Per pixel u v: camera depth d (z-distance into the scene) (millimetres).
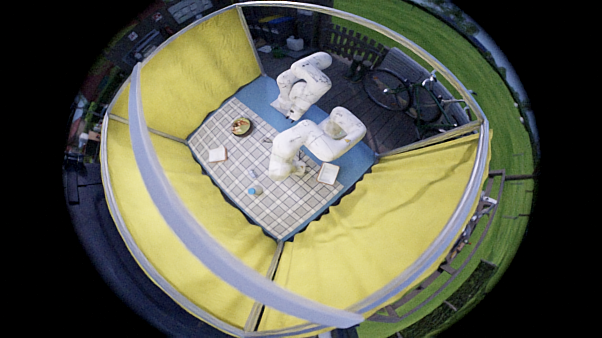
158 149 504
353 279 197
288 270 404
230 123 818
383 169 632
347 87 1659
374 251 230
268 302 81
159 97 409
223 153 744
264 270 436
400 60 997
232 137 806
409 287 92
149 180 98
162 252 186
